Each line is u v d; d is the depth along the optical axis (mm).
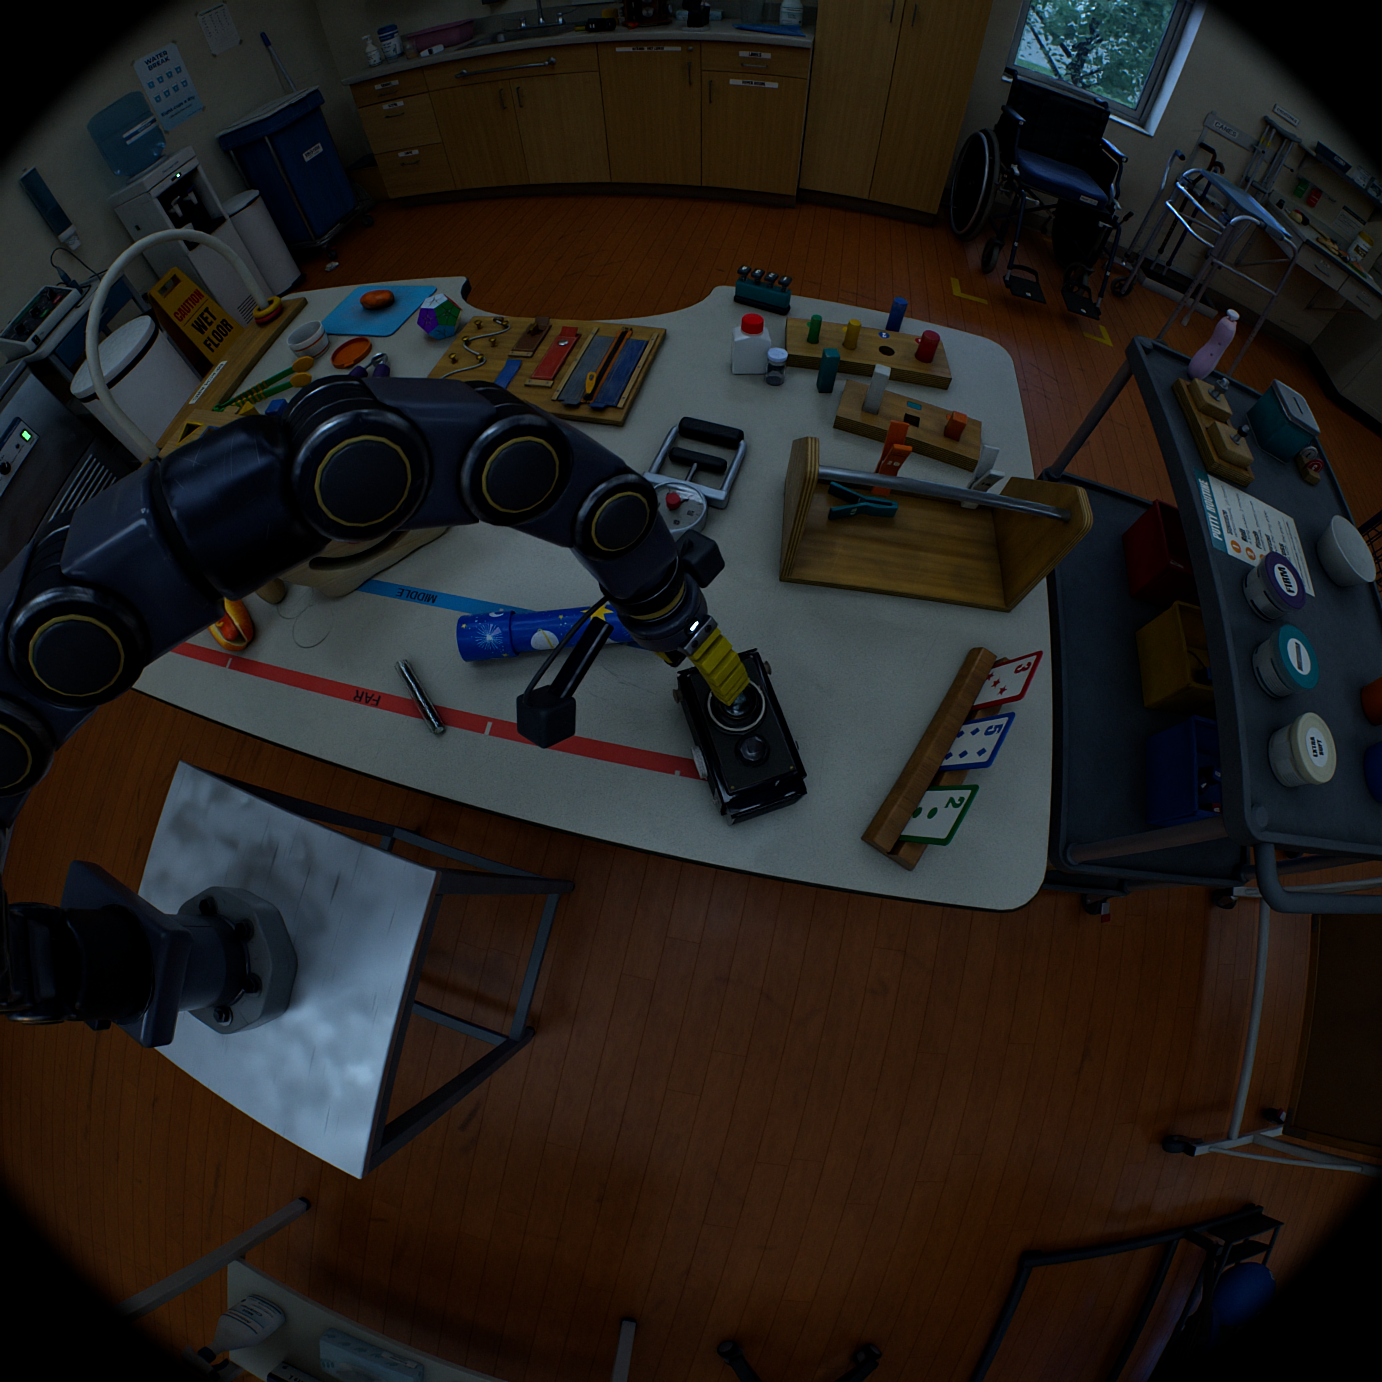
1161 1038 1016
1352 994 684
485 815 1282
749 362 744
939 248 2188
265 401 801
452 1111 1025
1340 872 1111
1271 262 1648
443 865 1238
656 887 1221
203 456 131
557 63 1670
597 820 545
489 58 1636
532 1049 1087
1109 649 872
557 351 769
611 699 590
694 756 523
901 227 2259
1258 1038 968
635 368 755
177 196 1371
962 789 476
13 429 995
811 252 2125
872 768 559
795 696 588
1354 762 425
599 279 2046
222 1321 457
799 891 1212
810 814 544
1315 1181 721
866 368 753
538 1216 932
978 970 1127
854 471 487
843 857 528
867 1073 1055
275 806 567
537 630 573
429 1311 802
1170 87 1292
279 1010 469
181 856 540
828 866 525
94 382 561
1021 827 531
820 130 1912
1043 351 1899
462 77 1723
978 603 613
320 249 2395
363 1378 485
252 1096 440
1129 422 1763
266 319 863
